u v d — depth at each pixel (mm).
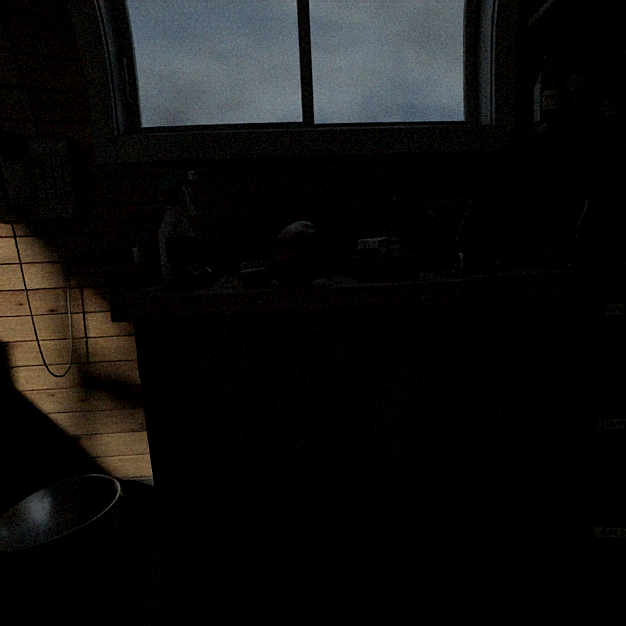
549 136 1189
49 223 1252
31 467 1369
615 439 853
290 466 818
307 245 745
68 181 1192
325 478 820
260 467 814
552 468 853
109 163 1222
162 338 754
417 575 879
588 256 1366
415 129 1268
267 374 785
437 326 787
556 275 759
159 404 773
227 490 817
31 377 1322
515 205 1345
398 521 854
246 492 820
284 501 829
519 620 904
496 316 792
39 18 1173
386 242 832
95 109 1195
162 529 813
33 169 1180
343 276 969
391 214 1204
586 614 908
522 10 1253
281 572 854
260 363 781
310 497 831
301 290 714
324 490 824
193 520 822
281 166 1275
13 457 1359
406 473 838
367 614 877
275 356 781
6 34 1161
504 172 1326
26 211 1186
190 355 769
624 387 836
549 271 841
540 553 883
